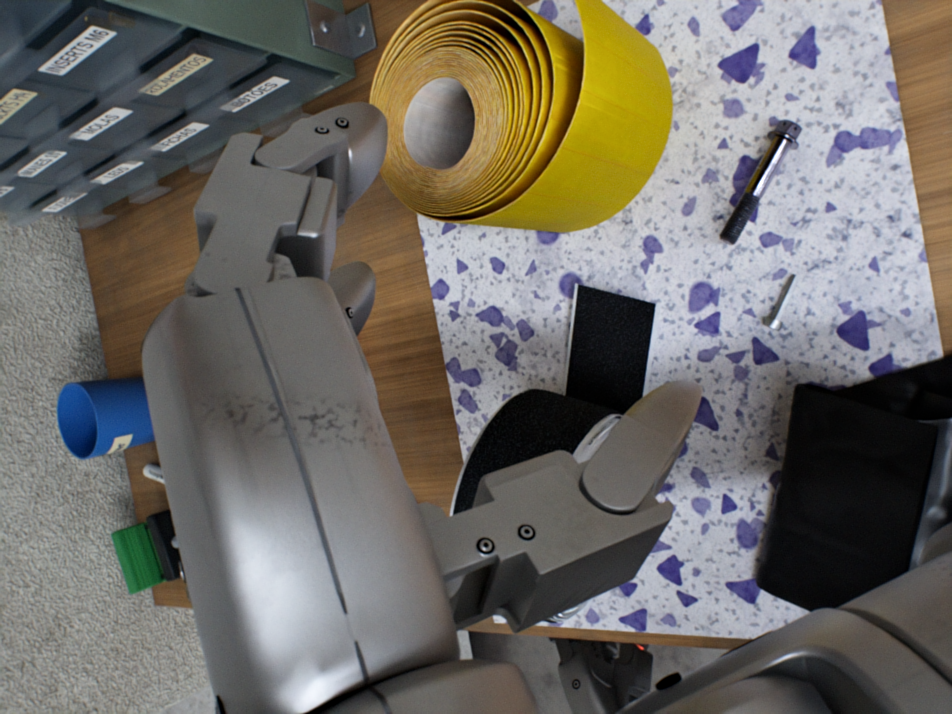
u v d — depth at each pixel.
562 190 0.344
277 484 0.110
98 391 0.640
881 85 0.341
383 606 0.109
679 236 0.403
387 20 0.496
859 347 0.361
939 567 0.128
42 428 0.707
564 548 0.140
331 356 0.125
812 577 0.366
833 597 0.359
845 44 0.347
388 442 0.123
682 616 0.431
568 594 0.151
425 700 0.098
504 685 0.105
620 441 0.162
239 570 0.105
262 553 0.106
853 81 0.347
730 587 0.412
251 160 0.167
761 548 0.400
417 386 0.522
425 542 0.120
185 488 0.113
